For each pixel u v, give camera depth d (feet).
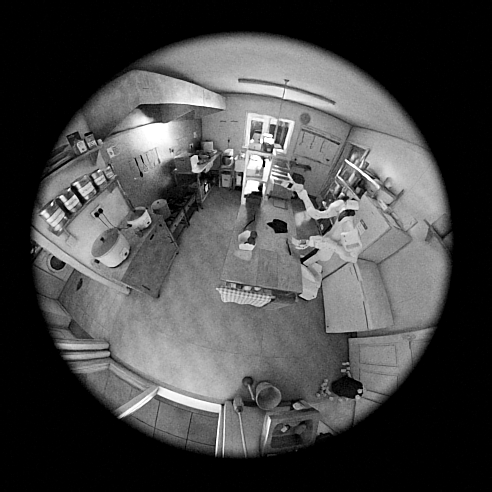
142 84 1.135
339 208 3.163
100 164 2.427
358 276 3.763
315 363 3.865
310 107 5.585
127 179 3.828
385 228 2.763
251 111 6.727
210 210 9.001
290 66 1.584
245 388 3.273
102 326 3.557
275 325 4.951
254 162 4.345
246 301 3.361
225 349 4.205
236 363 3.893
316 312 5.347
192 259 6.524
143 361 3.274
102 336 3.289
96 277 3.048
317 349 4.256
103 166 2.568
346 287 4.288
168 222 6.189
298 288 3.072
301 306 5.525
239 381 3.443
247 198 4.856
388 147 3.224
